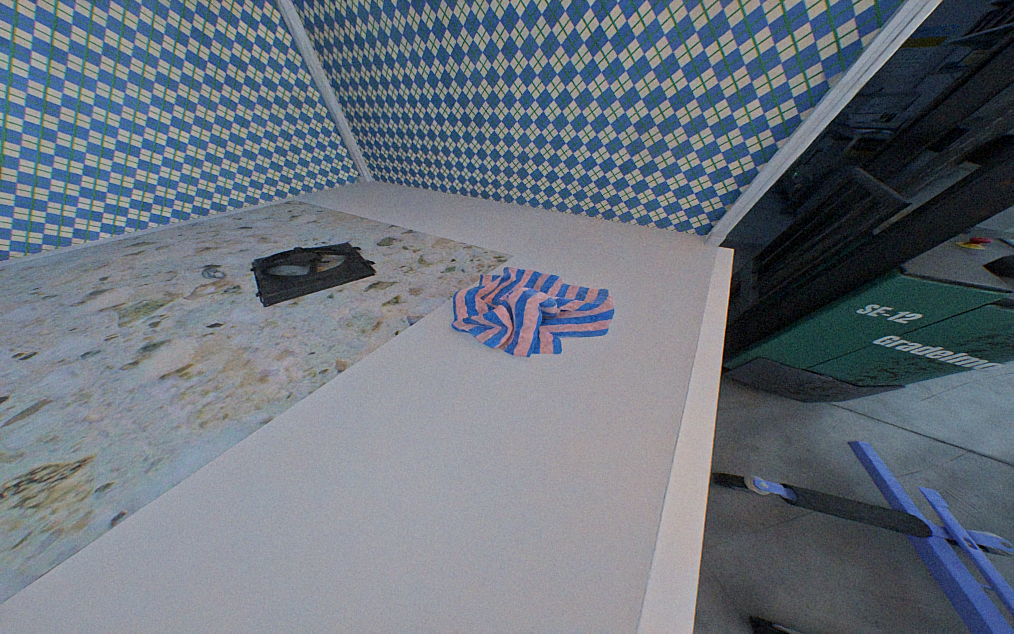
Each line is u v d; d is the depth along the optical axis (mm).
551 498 209
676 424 255
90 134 542
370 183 1008
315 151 863
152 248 573
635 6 396
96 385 296
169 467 228
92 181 571
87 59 501
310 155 857
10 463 232
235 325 373
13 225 527
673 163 522
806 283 788
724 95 421
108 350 337
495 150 687
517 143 645
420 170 874
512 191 760
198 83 615
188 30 570
